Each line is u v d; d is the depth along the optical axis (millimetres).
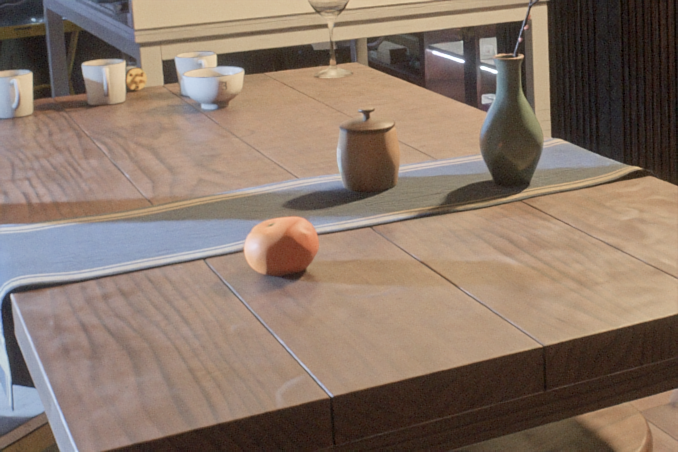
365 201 1483
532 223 1380
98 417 942
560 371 1059
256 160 1697
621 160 3241
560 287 1181
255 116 1974
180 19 2573
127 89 2232
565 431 1543
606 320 1097
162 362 1039
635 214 1400
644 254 1266
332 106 2030
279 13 2672
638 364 1096
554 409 1167
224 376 1007
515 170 1515
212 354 1052
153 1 2543
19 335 1177
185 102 2100
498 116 1513
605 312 1116
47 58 5440
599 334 1072
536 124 1525
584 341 1066
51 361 1048
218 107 2044
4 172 1677
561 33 3453
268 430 944
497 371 1030
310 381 993
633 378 1205
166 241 1356
